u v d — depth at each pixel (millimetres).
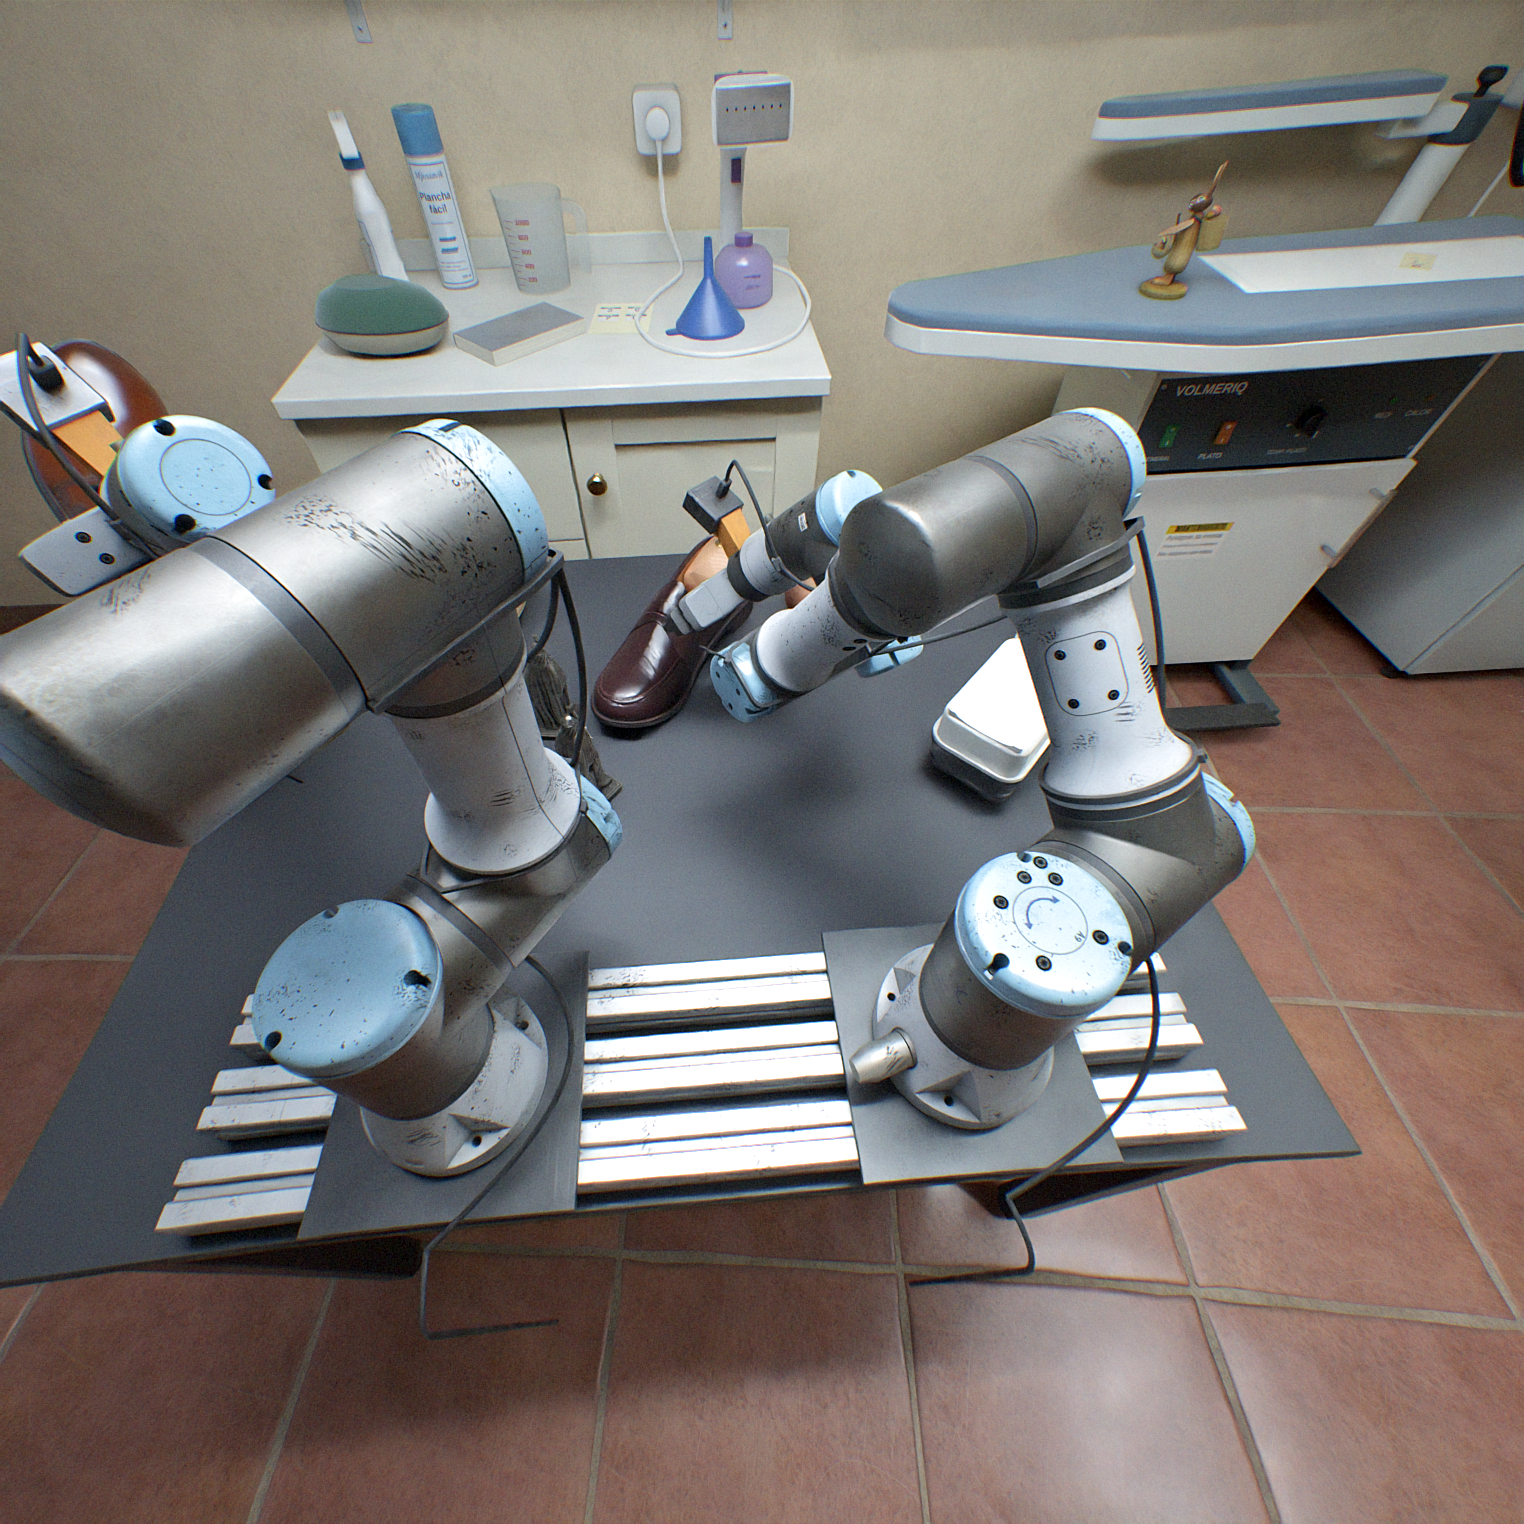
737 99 980
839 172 1280
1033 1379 949
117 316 1395
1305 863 1441
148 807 191
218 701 198
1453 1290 1013
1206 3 1159
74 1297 1029
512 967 419
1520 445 1475
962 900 386
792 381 1016
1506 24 1214
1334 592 1879
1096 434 368
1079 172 1307
